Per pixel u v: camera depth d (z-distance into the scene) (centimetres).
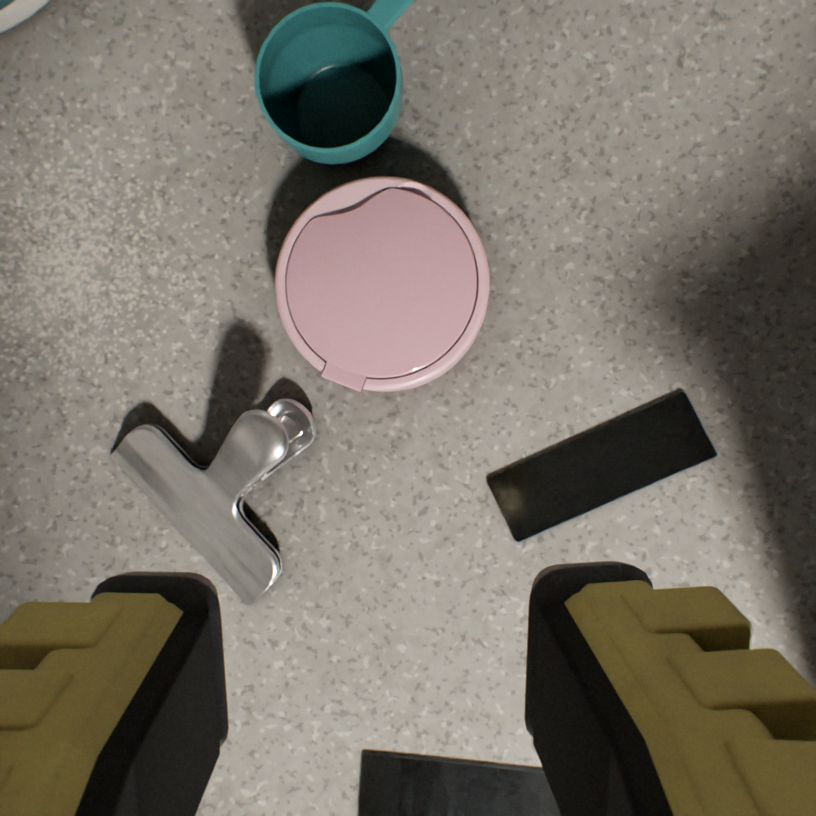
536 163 29.7
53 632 8.1
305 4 30.6
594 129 29.6
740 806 6.2
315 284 28.2
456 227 28.0
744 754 6.6
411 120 30.2
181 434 30.6
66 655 7.9
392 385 28.1
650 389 29.2
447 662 29.5
